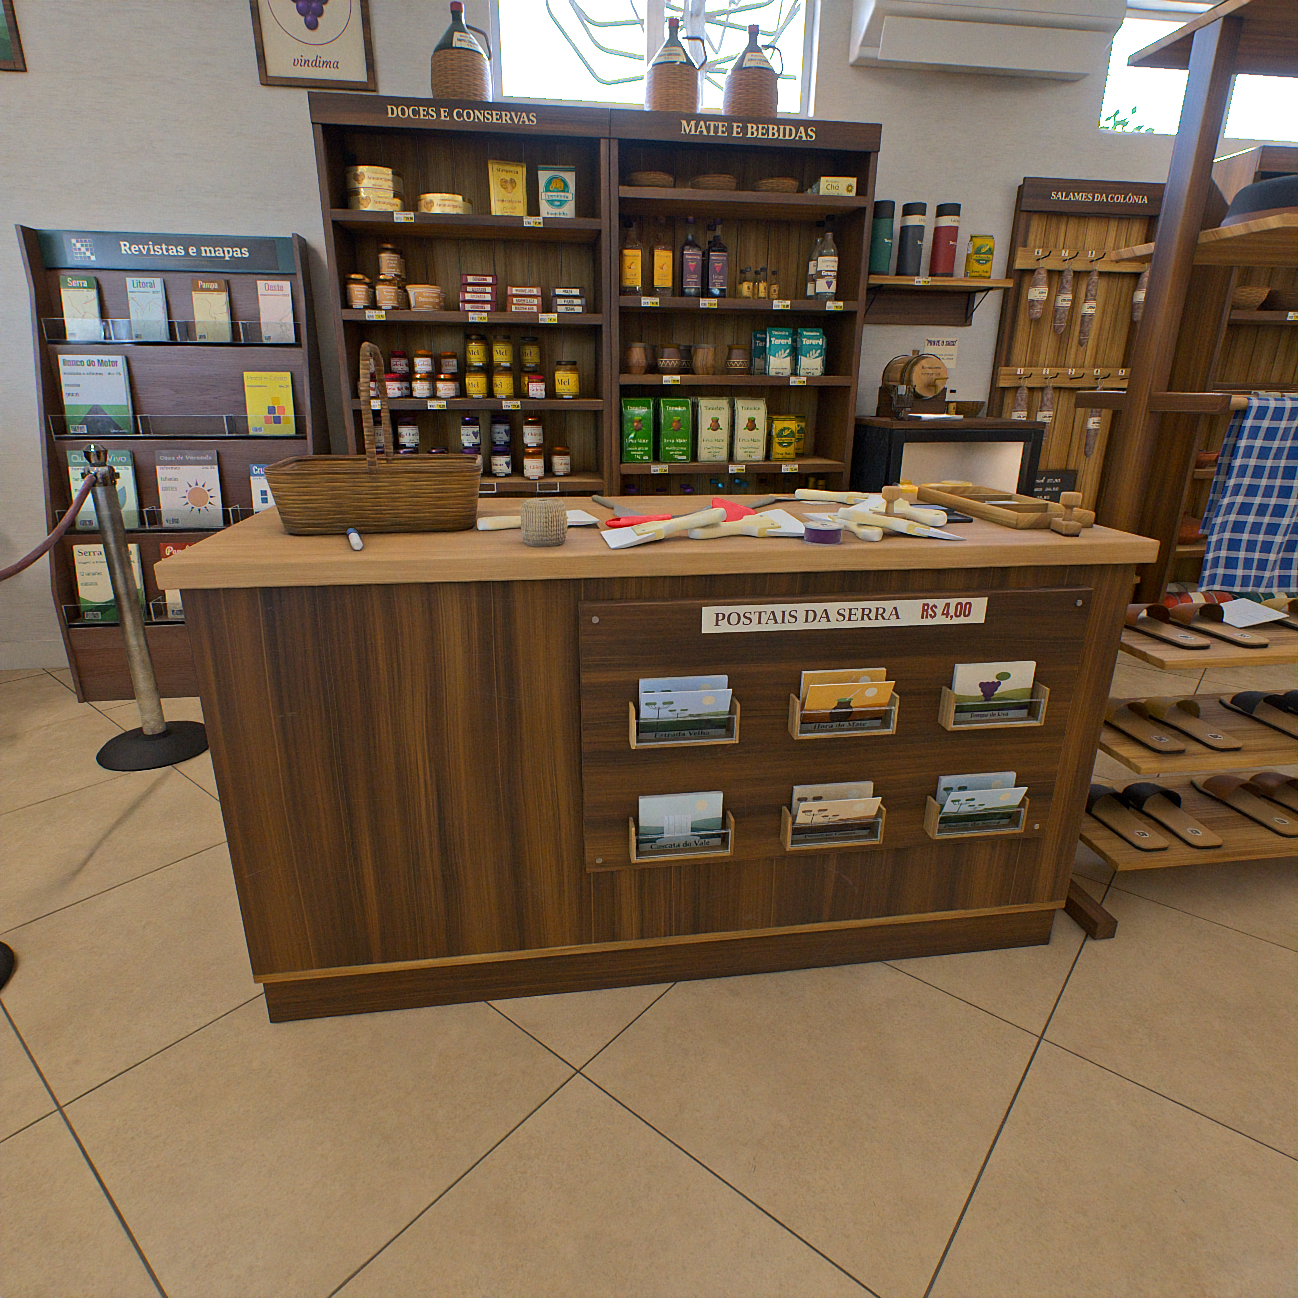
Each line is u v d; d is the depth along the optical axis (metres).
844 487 3.083
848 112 3.001
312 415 2.850
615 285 2.731
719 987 1.552
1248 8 1.273
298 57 2.695
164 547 2.828
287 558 1.184
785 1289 1.037
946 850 1.543
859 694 1.319
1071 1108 1.298
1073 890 1.784
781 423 3.024
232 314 2.873
